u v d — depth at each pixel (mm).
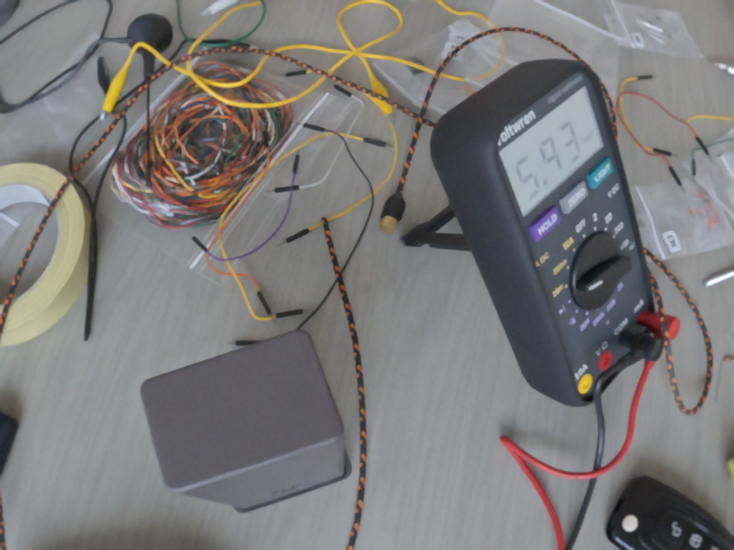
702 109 372
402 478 262
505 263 218
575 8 410
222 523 250
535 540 250
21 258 303
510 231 205
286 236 314
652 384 284
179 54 373
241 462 147
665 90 377
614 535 240
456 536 251
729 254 320
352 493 258
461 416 276
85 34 384
